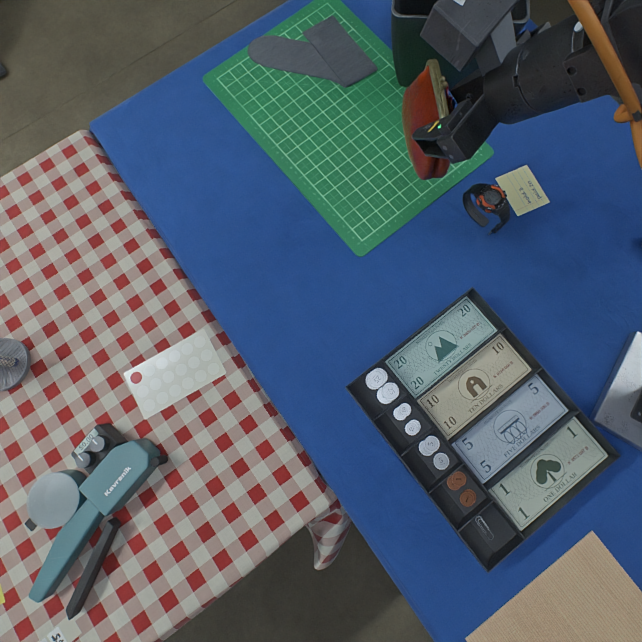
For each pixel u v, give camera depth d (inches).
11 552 24.13
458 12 12.74
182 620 23.26
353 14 31.19
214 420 25.33
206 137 29.47
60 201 28.78
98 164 29.29
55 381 26.14
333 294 26.75
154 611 23.24
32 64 66.67
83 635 23.12
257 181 28.61
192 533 24.02
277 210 28.10
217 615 49.29
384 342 26.00
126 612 23.28
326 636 48.46
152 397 25.72
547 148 28.45
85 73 66.03
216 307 26.81
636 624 22.31
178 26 67.39
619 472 23.98
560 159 28.25
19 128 64.26
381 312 26.40
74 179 29.10
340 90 29.83
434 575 23.16
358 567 49.88
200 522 24.13
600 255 26.73
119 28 67.65
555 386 23.03
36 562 23.97
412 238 27.38
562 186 27.83
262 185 28.53
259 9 67.60
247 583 49.90
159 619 23.15
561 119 28.89
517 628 22.42
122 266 27.62
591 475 22.08
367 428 24.95
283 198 28.27
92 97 65.05
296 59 30.40
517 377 23.82
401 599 49.01
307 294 26.80
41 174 29.27
